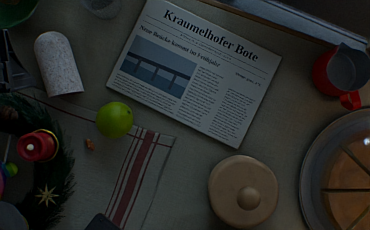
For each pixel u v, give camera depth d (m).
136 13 1.082
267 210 0.988
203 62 1.073
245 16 1.083
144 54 1.073
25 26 1.081
